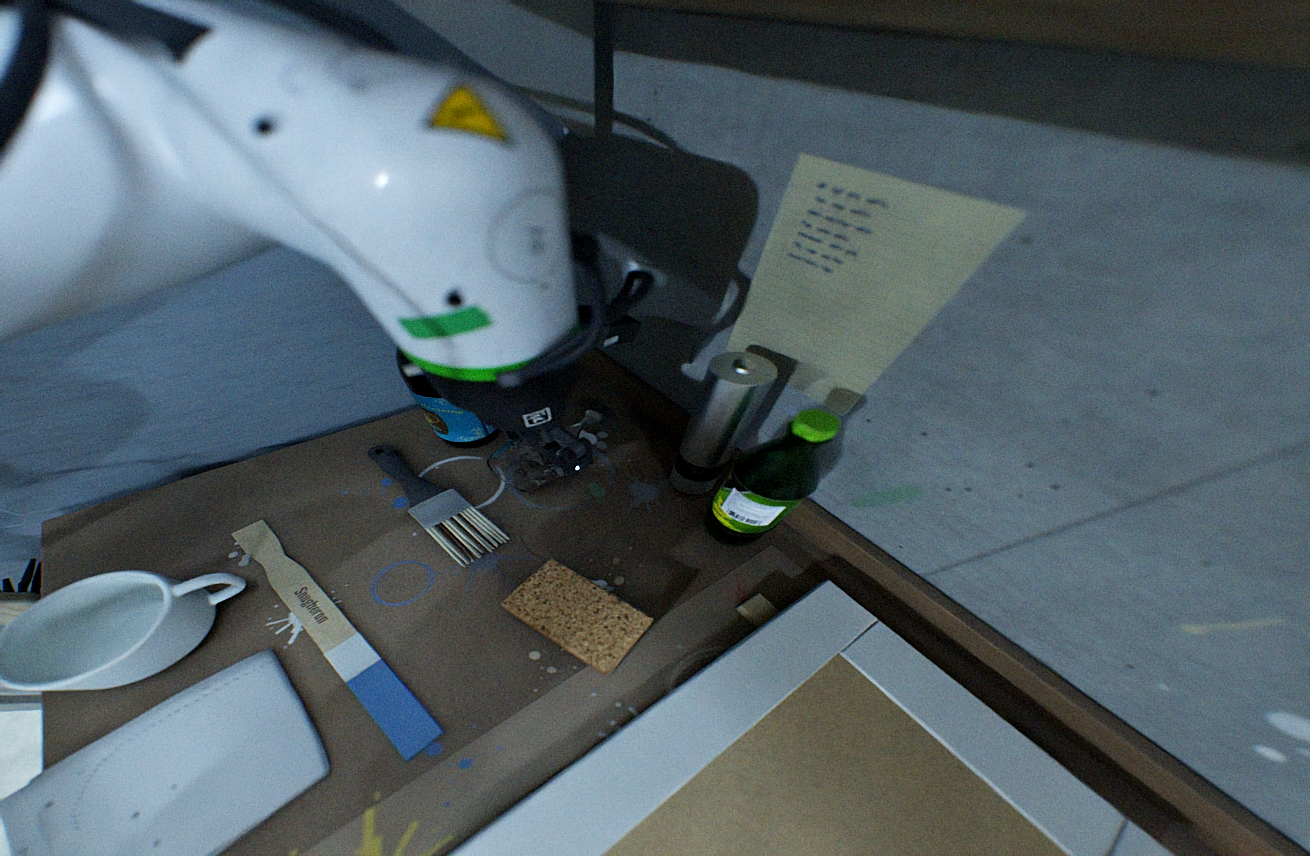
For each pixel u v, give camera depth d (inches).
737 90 10.19
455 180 5.33
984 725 12.09
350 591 14.93
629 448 20.54
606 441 20.77
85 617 13.02
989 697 13.82
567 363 8.90
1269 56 4.85
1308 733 8.86
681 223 13.86
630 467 19.71
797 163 10.02
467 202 5.56
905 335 10.41
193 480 17.73
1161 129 6.11
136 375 14.57
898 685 12.68
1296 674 8.51
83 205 6.17
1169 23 5.19
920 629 15.25
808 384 13.58
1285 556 7.66
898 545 14.77
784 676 12.66
